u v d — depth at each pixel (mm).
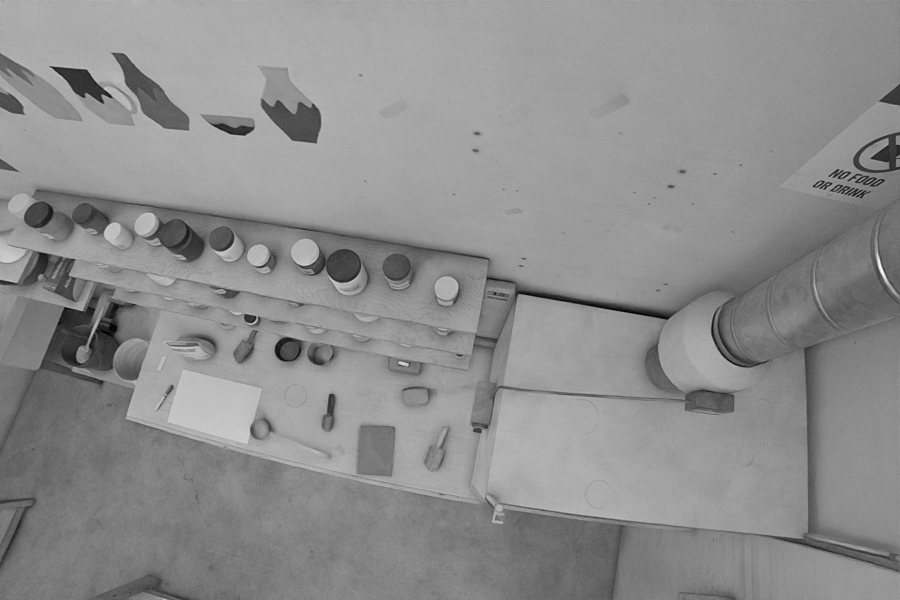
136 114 856
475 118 735
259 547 2562
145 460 2714
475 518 2645
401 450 1925
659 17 495
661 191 818
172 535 2565
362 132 820
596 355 1318
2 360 2106
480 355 2065
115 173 1126
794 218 796
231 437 1927
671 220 899
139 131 916
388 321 1460
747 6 454
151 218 1186
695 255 1010
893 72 483
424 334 1447
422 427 1958
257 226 1268
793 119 585
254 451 1912
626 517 1167
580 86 627
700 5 467
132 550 2524
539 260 1195
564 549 2582
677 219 891
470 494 1867
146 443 2750
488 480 1202
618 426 1250
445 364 1678
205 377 2014
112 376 2479
